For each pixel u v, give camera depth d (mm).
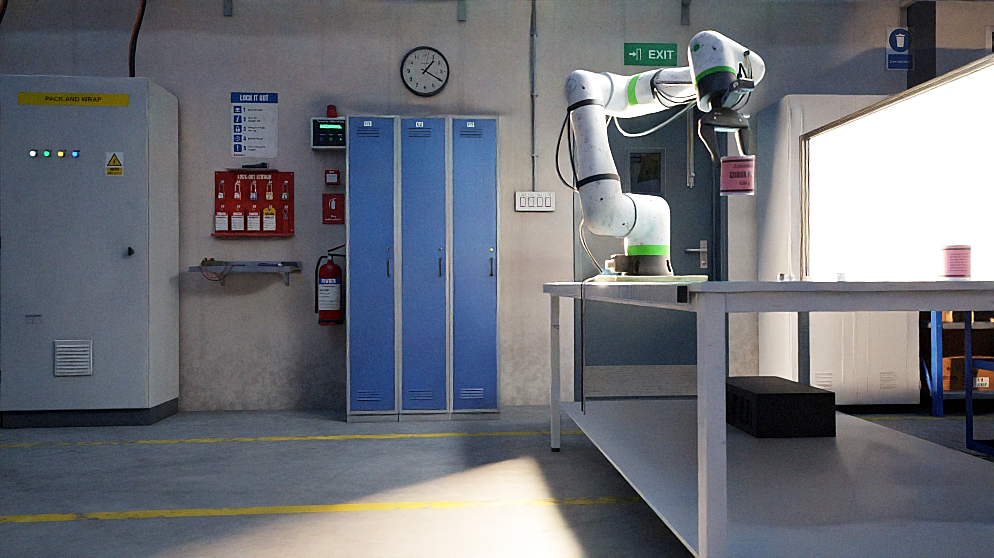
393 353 3699
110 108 3629
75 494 2465
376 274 3696
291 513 2238
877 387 3865
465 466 2799
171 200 3937
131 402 3625
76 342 3599
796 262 3841
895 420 3709
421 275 3711
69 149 3615
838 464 2006
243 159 4100
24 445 3227
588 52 4232
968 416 2493
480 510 2256
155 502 2365
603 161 1871
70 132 3616
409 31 4166
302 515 2218
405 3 4165
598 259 4354
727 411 2588
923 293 1227
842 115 3861
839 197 2917
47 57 4036
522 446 3137
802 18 4317
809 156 3155
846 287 1206
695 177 4396
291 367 4110
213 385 4081
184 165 4079
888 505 1639
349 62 4142
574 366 4220
